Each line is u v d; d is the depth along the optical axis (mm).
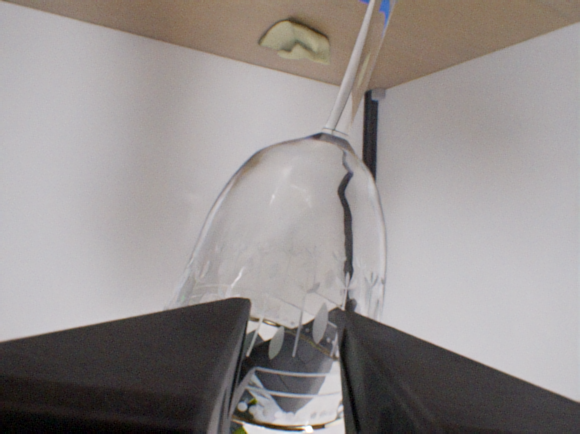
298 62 627
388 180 729
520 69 533
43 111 491
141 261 554
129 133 543
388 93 736
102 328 56
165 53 567
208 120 602
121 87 537
